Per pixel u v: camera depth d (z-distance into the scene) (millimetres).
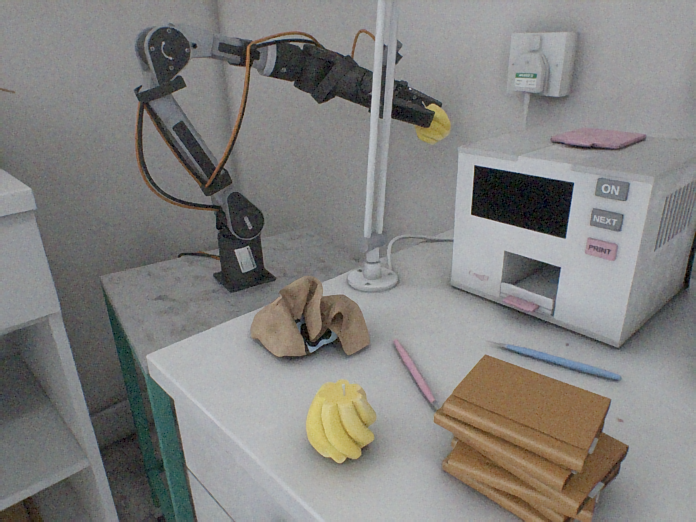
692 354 554
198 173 832
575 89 780
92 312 1397
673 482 400
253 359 568
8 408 1069
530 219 595
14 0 1099
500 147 625
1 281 735
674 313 633
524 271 688
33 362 1117
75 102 1230
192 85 1410
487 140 666
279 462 430
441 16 909
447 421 385
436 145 998
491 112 892
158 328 809
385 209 1150
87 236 1333
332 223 1303
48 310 789
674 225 581
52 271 1300
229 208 855
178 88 753
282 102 1309
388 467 422
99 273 1380
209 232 1571
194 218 1524
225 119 1504
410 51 979
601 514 376
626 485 399
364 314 652
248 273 925
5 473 907
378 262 723
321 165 1268
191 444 620
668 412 472
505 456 357
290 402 500
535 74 758
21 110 1161
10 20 1104
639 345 572
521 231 609
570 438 346
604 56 738
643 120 725
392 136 1073
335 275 968
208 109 1460
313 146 1270
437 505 387
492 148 621
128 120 1322
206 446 581
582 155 578
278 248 1099
